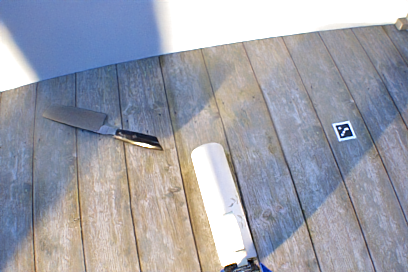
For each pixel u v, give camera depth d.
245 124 0.692
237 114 0.704
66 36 0.662
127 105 0.719
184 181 0.636
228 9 0.700
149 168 0.650
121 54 0.753
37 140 0.683
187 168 0.648
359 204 0.605
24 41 0.639
